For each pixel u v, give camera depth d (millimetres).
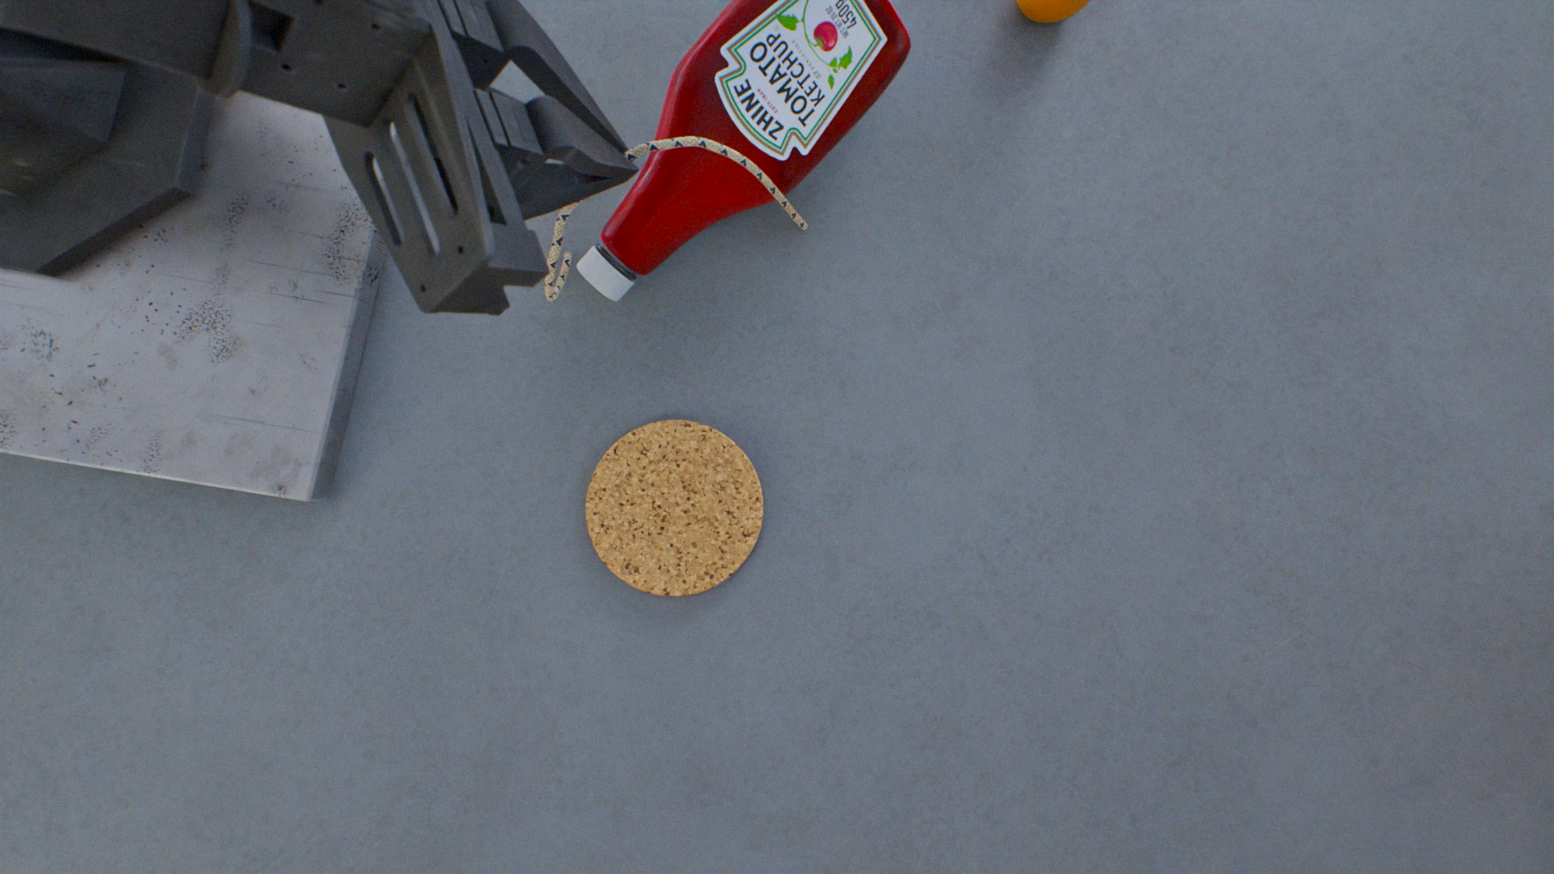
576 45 341
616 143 255
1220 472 325
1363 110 339
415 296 180
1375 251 333
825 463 325
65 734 315
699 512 317
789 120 285
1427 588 321
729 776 313
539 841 311
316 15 141
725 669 317
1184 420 327
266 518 322
